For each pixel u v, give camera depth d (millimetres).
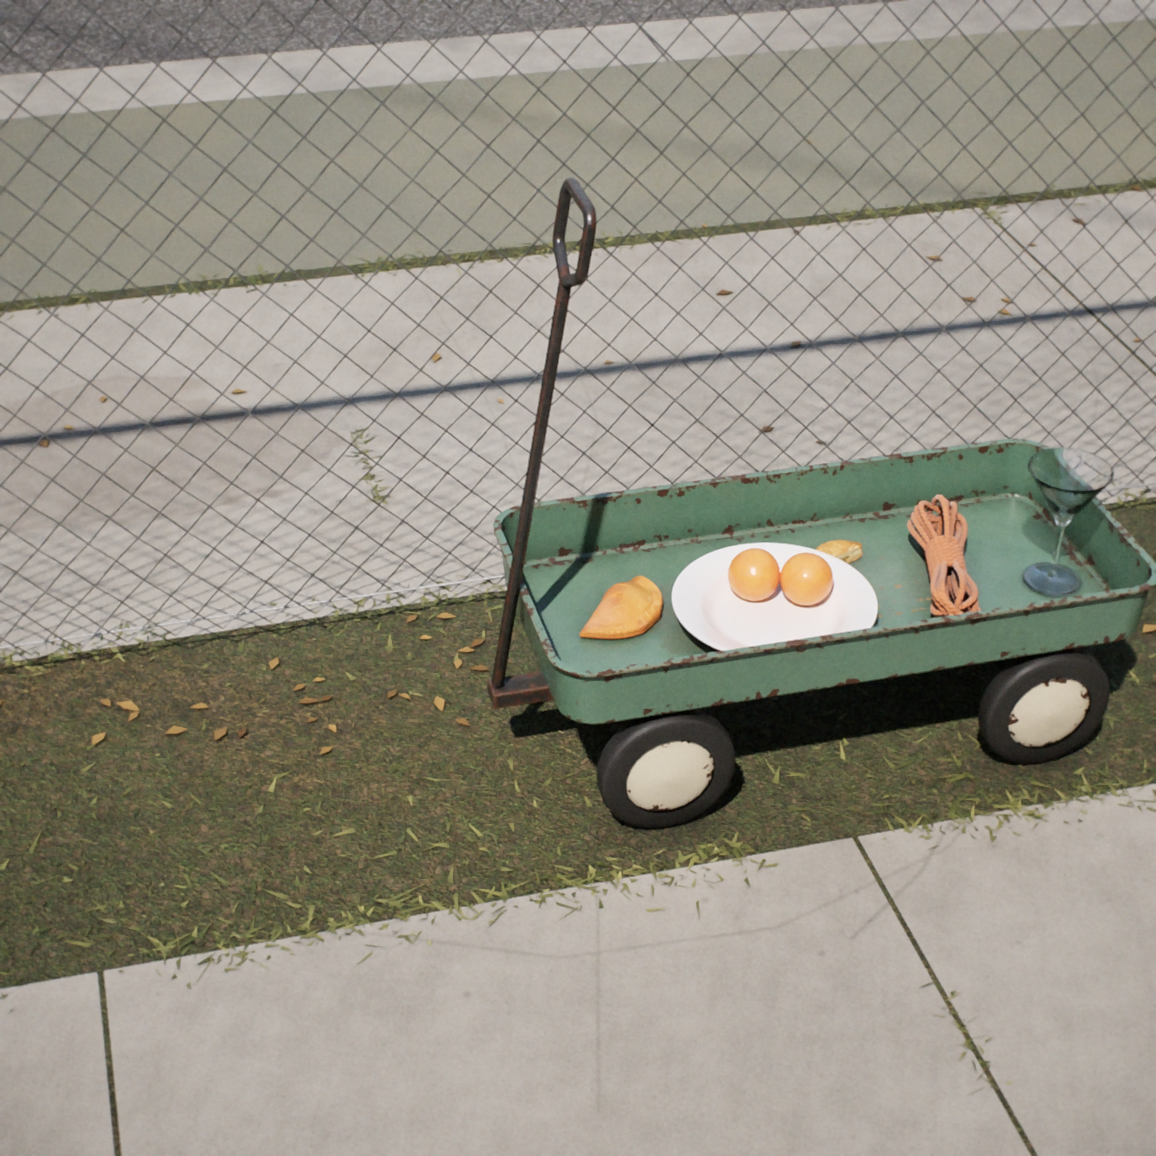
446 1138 2287
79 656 3043
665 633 2754
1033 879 2649
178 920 2576
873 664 2651
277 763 2837
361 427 3618
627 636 2737
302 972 2501
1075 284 4119
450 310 4003
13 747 2862
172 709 2937
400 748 2866
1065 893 2627
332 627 3109
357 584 3206
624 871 2657
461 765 2836
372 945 2538
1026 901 2614
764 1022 2437
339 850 2688
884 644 2634
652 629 2761
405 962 2516
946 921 2583
